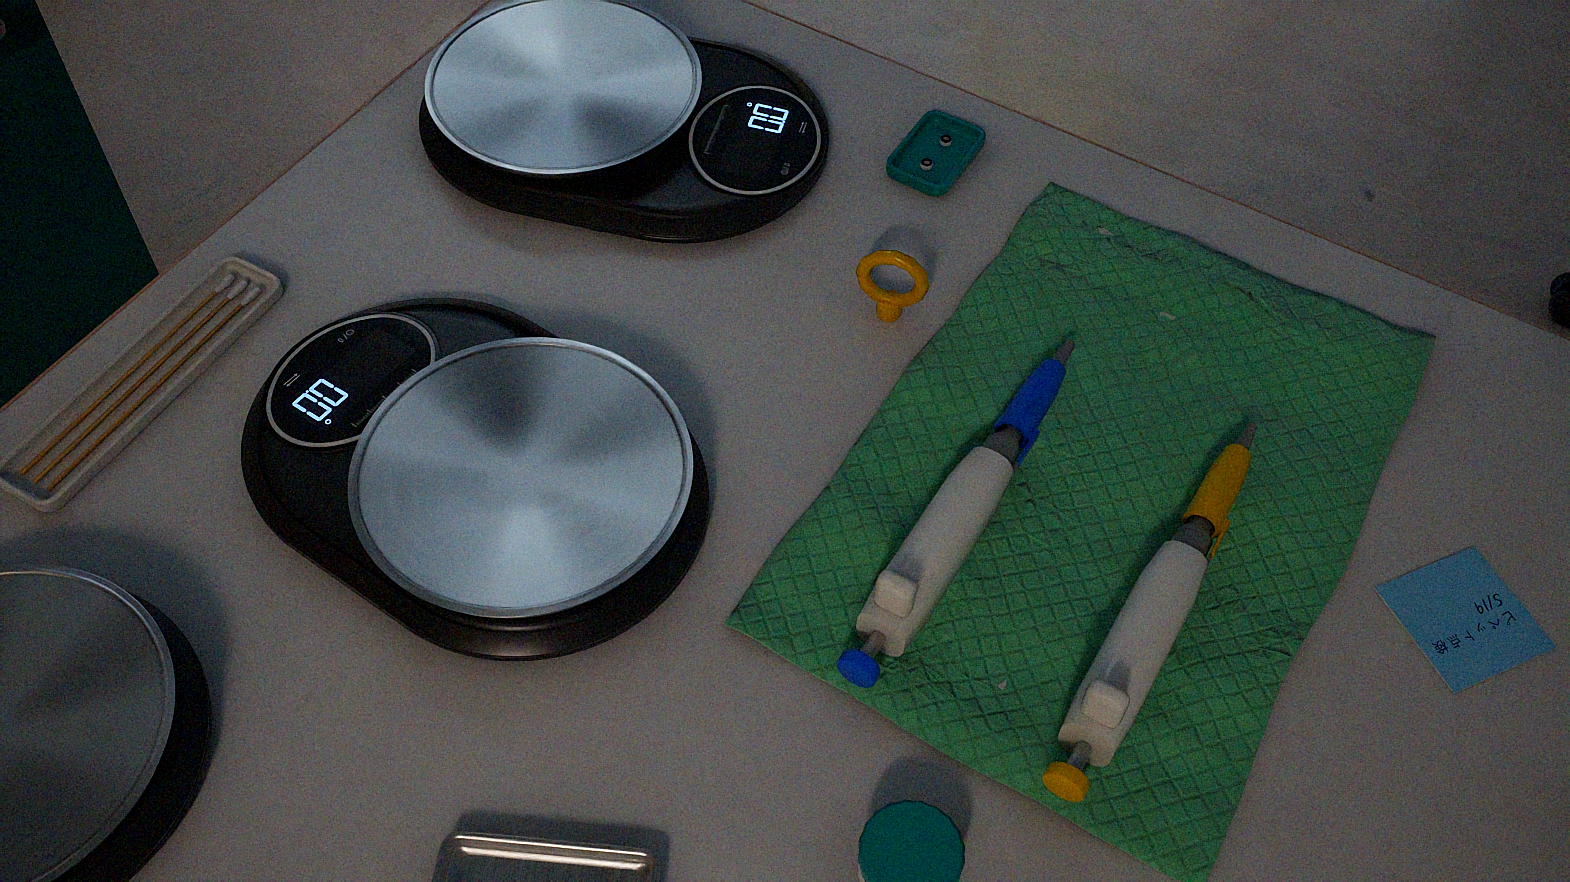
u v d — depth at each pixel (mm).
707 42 900
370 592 665
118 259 1365
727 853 609
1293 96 2103
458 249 809
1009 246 821
